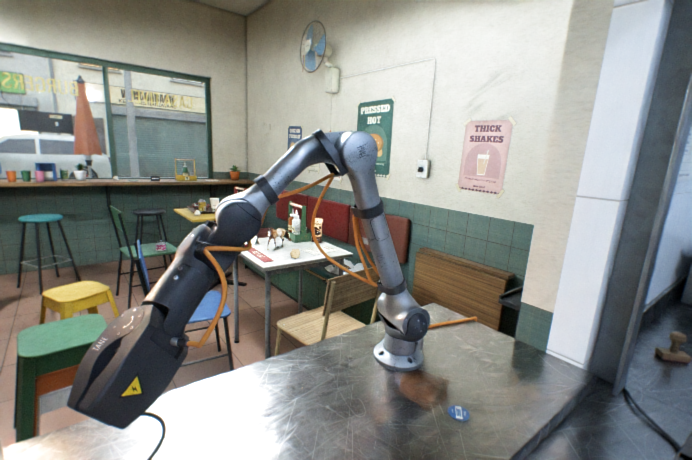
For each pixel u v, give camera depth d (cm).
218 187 470.3
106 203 397.3
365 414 58.9
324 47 297.5
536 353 80.8
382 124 276.7
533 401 64.4
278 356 74.1
